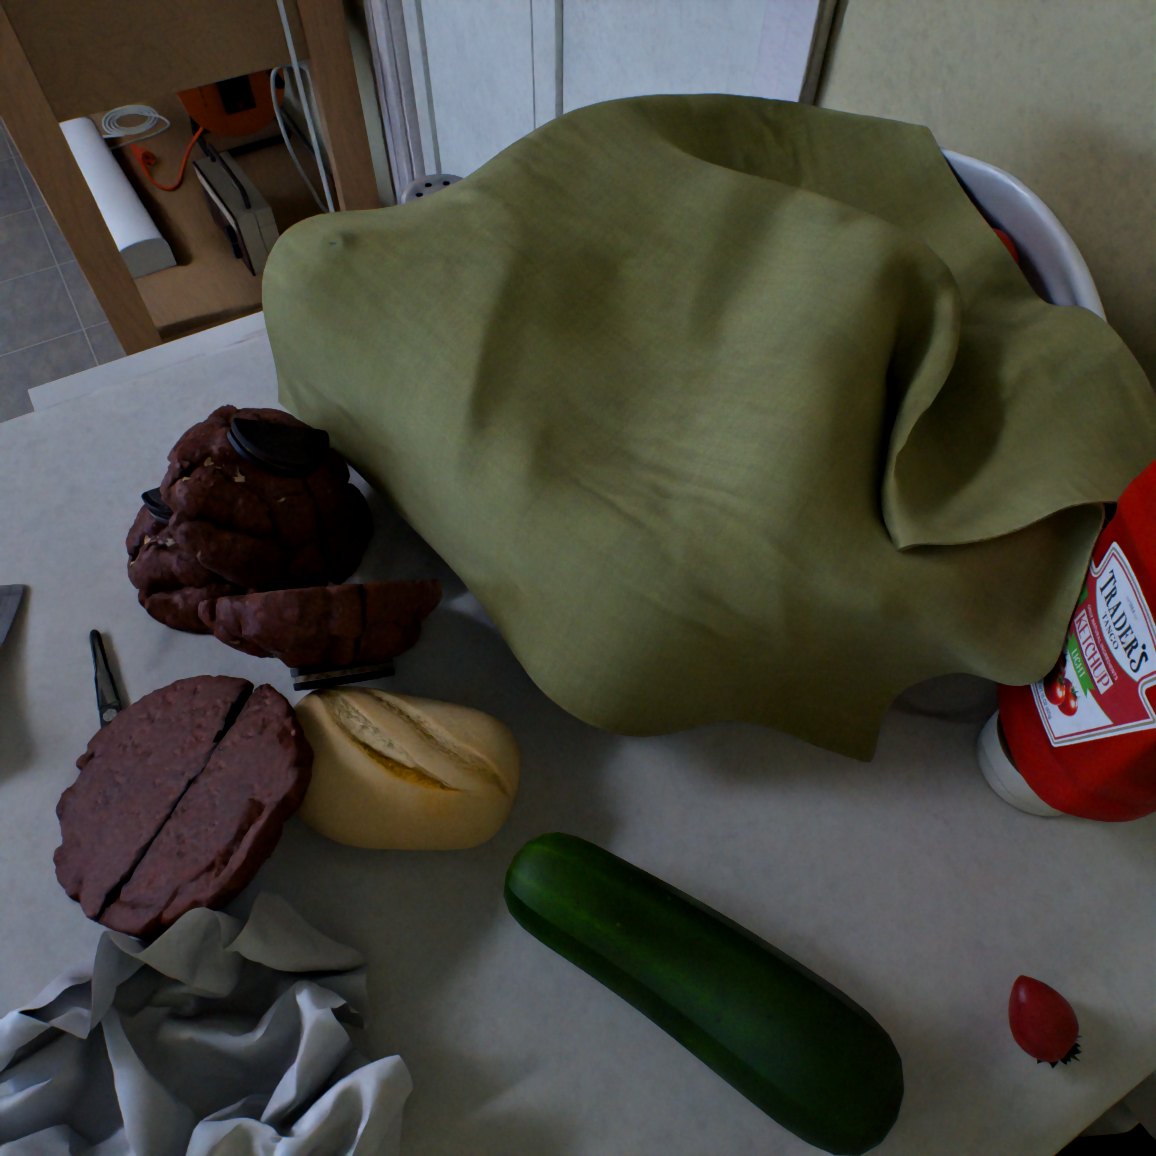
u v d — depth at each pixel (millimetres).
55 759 383
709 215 387
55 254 1909
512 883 323
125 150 1882
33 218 1977
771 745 391
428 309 374
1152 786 305
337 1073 310
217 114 1806
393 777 334
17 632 418
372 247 385
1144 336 491
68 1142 287
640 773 383
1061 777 327
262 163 1863
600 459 344
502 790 348
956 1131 312
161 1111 294
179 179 1815
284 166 1858
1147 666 278
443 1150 307
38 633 418
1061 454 330
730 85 726
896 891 357
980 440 353
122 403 500
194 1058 310
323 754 337
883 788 381
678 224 388
